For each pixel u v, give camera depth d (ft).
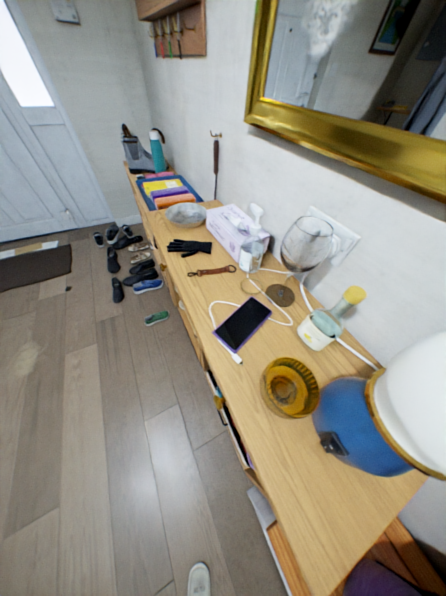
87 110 4.473
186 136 3.332
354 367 1.316
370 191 1.116
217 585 2.205
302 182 1.513
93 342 3.997
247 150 1.987
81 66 3.995
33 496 2.578
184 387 3.527
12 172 4.890
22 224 5.757
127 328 4.240
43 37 3.575
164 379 3.600
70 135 4.940
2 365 3.624
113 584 2.178
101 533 2.406
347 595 1.322
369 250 1.227
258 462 0.976
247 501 2.642
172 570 2.258
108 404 3.299
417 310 1.098
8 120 4.265
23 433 2.997
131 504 2.574
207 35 1.966
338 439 0.871
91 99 4.379
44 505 2.532
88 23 3.676
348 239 1.277
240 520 2.529
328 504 0.893
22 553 2.283
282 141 1.557
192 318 1.506
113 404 3.303
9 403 3.241
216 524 2.497
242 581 2.230
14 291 4.742
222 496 2.661
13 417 3.121
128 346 3.977
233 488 2.717
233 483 2.749
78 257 5.642
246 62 1.626
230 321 1.461
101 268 5.395
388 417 0.656
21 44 3.751
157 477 2.752
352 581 1.357
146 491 2.658
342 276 1.464
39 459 2.815
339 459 0.960
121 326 4.264
